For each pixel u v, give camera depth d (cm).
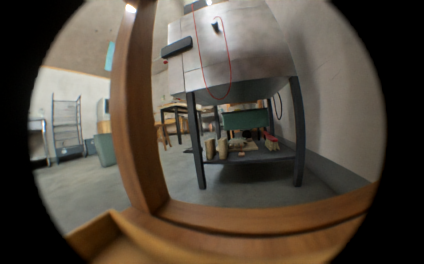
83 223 17.3
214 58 39.1
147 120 15.8
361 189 6.2
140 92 14.5
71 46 146.3
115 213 8.2
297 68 42.8
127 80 12.1
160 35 288.1
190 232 10.1
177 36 43.3
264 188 39.6
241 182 48.5
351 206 5.4
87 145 153.8
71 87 124.5
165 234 9.6
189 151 122.0
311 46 26.0
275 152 44.9
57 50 116.0
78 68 258.1
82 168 75.0
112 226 7.7
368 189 5.2
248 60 35.2
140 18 12.1
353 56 10.4
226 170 65.2
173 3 171.9
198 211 14.0
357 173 13.5
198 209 14.5
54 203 18.0
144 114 15.2
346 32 8.9
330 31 13.9
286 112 71.4
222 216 12.5
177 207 15.1
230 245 7.8
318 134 35.3
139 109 14.3
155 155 16.7
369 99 9.5
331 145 26.8
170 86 46.8
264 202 31.4
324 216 6.8
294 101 32.7
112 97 13.1
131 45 11.8
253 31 32.4
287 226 8.1
